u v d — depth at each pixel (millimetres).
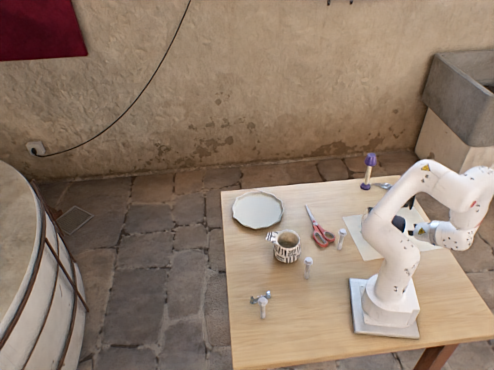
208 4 2057
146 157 2678
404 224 1216
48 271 1538
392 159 2840
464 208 859
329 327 1042
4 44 2010
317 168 2779
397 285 939
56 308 1557
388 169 2747
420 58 2420
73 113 2388
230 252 1260
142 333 1794
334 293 1127
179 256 2159
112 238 2277
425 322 1046
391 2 2164
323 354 983
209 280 2025
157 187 2644
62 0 1904
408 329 1016
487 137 2087
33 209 1628
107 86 2297
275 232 1219
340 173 2722
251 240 1299
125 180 2713
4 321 1230
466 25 2309
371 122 2709
